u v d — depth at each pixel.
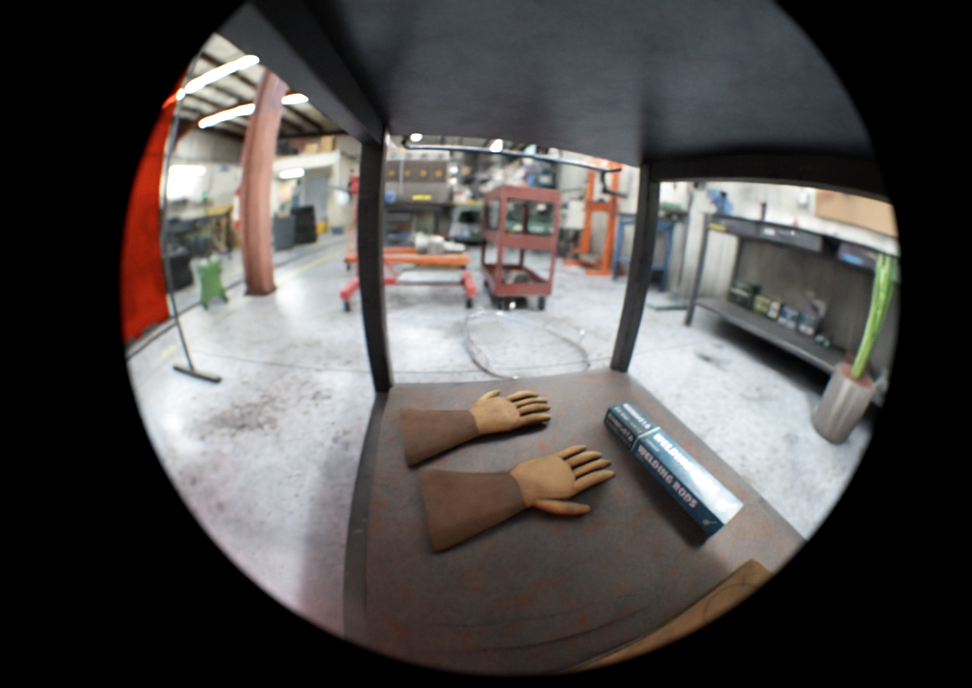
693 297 1.763
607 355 1.370
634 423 0.474
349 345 1.230
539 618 0.139
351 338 1.305
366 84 0.267
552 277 1.910
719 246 2.114
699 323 1.893
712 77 0.169
